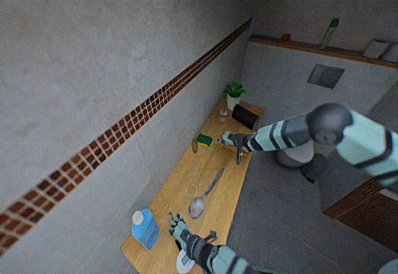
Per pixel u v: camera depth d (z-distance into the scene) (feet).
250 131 3.338
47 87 0.845
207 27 2.330
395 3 3.493
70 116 0.991
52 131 0.926
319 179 5.815
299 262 4.164
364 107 4.373
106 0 0.981
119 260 1.992
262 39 5.013
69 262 1.294
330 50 4.265
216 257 1.154
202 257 1.352
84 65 0.977
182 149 2.811
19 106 0.769
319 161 5.369
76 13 0.863
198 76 2.505
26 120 0.807
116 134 1.343
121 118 1.344
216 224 2.086
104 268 1.755
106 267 1.783
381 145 0.937
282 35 5.009
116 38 1.112
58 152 0.990
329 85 4.537
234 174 2.613
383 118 3.783
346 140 1.019
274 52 4.930
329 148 5.553
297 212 5.046
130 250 1.888
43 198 0.971
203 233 2.013
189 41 1.995
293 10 4.537
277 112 5.964
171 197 2.341
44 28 0.767
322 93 4.775
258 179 5.868
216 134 3.275
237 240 4.511
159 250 1.888
